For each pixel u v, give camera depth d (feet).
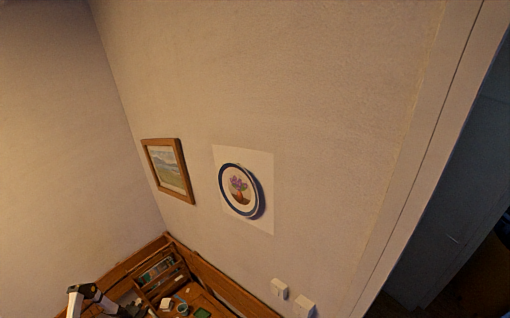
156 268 4.815
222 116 1.462
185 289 5.438
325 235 1.815
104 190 3.031
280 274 2.778
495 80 1.561
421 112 0.641
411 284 6.231
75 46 1.057
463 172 3.059
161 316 4.965
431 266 5.263
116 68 1.523
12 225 1.895
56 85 1.244
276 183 1.741
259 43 0.761
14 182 1.599
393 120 0.787
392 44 0.471
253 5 0.553
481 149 2.439
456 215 3.824
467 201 3.392
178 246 4.524
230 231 2.885
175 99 1.551
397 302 7.155
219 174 2.009
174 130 1.984
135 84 1.627
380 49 0.518
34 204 2.054
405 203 1.095
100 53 1.318
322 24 0.532
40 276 2.784
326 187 1.450
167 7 0.686
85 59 1.254
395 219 1.219
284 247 2.337
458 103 0.497
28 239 2.256
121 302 5.002
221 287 4.367
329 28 0.537
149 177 3.491
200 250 4.212
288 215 1.944
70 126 1.781
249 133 1.470
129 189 3.456
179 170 2.440
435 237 4.659
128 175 3.233
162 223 4.687
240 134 1.531
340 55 0.638
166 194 3.495
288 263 2.494
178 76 1.271
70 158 2.123
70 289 2.247
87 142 2.174
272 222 2.170
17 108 1.080
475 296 6.385
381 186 1.155
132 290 5.112
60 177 2.181
